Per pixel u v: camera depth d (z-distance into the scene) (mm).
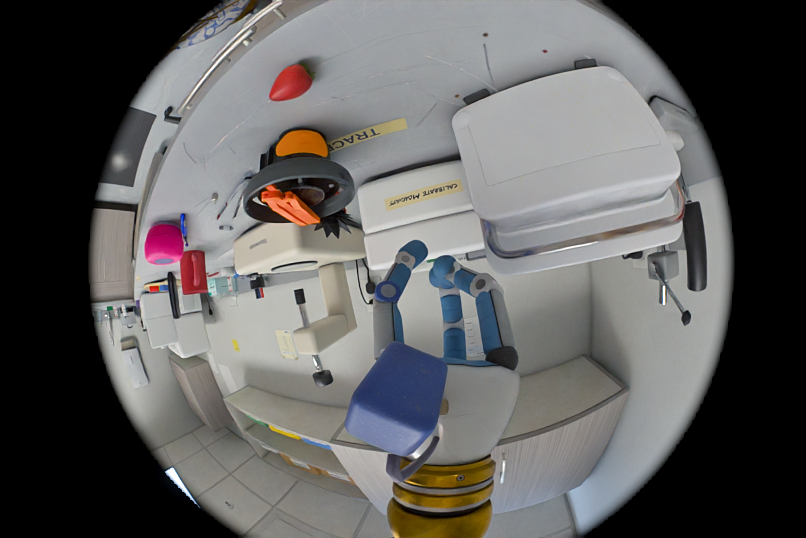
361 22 55
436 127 188
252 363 872
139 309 629
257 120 106
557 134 99
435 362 50
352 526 400
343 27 56
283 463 679
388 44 78
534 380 558
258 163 162
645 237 86
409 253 171
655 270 163
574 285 579
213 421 776
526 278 617
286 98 82
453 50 87
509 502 313
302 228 297
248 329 862
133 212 468
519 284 622
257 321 841
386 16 54
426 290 680
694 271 69
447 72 110
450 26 64
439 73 111
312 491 664
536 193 114
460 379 82
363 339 725
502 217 132
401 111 154
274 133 131
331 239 381
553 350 593
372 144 200
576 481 257
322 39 60
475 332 649
